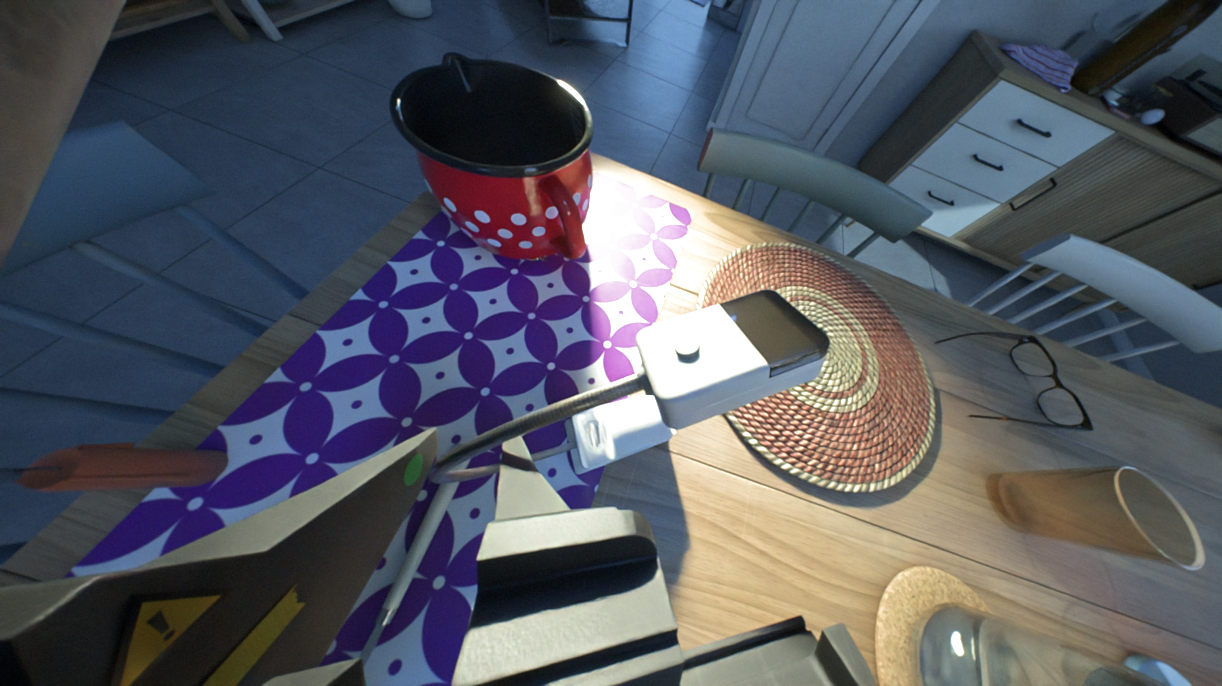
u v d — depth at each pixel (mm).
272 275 358
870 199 482
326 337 246
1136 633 284
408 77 228
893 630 236
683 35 2501
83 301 817
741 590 231
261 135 1175
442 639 185
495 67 265
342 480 74
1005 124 1165
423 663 179
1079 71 1131
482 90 277
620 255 352
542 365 274
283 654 58
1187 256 1361
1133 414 428
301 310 252
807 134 1766
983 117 1167
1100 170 1218
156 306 848
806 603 237
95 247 259
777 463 277
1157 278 545
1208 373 1506
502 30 1914
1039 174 1263
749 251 397
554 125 313
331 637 68
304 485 203
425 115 251
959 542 287
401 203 1175
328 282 267
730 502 258
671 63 2223
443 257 301
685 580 226
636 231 375
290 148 1178
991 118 1163
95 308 816
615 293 327
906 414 334
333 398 228
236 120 1181
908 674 225
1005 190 1347
